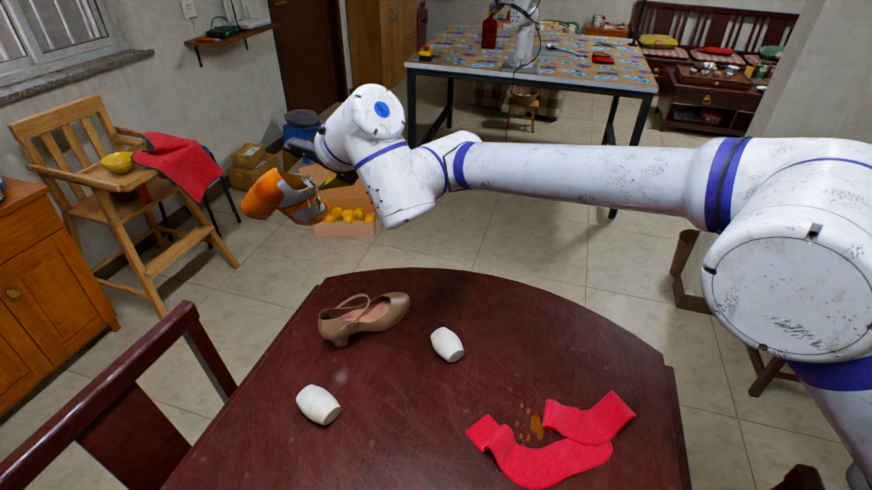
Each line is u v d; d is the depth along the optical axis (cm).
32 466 63.3
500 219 278.7
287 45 344.4
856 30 139.4
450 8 537.6
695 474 153.4
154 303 192.6
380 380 93.1
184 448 88.2
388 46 431.1
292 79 359.5
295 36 352.6
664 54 448.3
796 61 149.4
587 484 77.0
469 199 297.0
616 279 235.7
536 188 66.3
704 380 185.2
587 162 59.5
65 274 168.3
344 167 81.1
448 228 269.4
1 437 156.6
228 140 292.3
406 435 83.4
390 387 91.8
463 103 444.9
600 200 59.7
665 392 92.4
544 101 400.2
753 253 32.2
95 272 217.6
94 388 71.5
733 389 181.9
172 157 175.4
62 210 182.5
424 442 82.4
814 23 142.1
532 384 93.3
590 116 426.1
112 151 215.6
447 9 539.2
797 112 157.4
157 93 233.7
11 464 61.2
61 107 174.9
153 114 233.9
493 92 412.2
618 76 243.9
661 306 220.1
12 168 175.5
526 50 242.0
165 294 217.6
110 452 75.0
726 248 33.4
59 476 146.6
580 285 231.3
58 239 163.0
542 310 110.8
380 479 76.8
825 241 28.7
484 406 88.8
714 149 48.4
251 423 84.4
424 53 254.1
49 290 163.5
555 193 64.4
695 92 372.0
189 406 169.3
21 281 153.9
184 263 236.8
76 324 176.2
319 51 389.9
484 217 280.1
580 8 498.7
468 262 243.9
